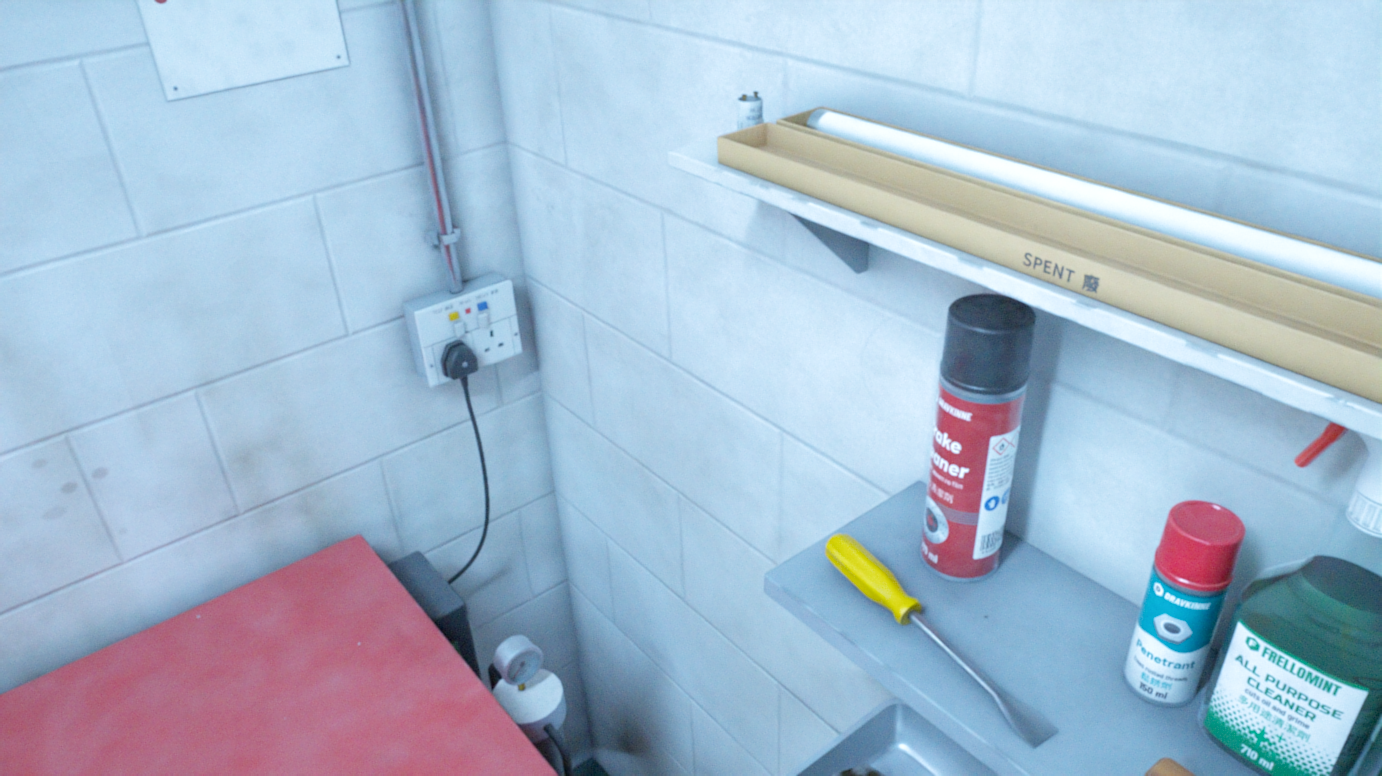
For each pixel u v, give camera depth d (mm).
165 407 1210
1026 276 600
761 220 990
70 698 1175
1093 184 647
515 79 1280
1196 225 592
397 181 1284
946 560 814
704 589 1373
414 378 1416
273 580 1339
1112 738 683
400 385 1406
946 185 691
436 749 1091
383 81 1221
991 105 731
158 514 1257
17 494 1142
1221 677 649
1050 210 633
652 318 1223
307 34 1142
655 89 1050
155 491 1243
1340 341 513
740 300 1066
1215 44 592
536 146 1300
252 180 1170
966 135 759
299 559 1414
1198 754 668
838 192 702
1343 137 556
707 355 1155
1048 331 764
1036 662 744
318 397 1334
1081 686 722
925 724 1018
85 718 1148
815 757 982
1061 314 581
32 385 1107
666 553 1427
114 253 1107
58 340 1106
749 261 1029
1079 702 710
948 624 781
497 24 1266
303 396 1319
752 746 1431
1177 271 580
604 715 1887
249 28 1101
